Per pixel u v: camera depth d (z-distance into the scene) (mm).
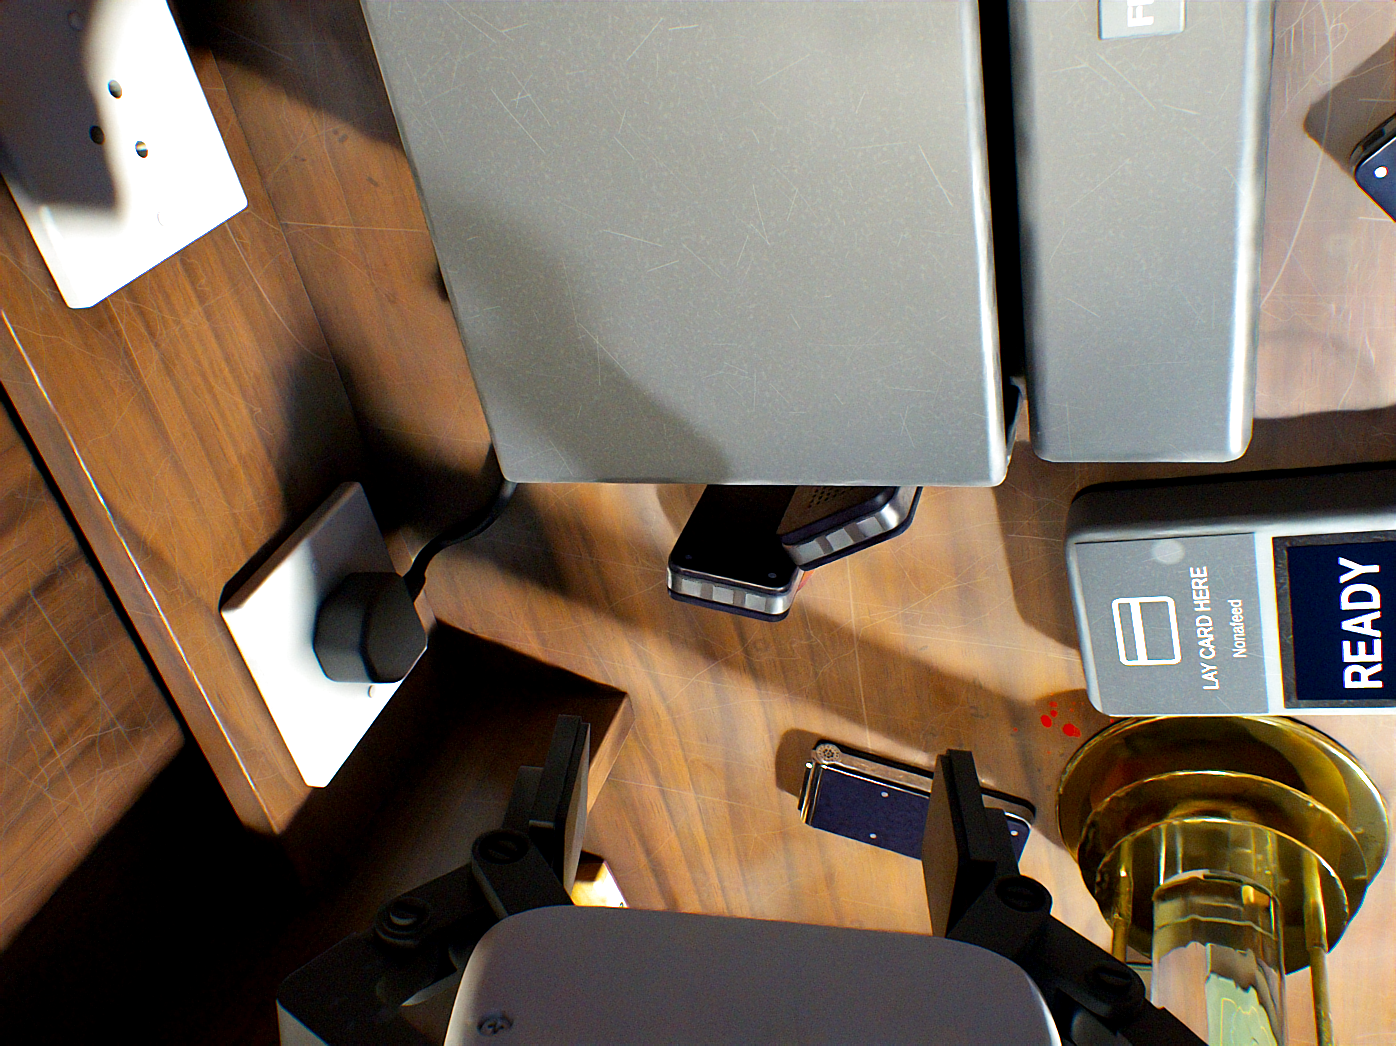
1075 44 257
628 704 570
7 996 431
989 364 291
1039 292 288
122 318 415
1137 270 278
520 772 282
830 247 286
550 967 212
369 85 444
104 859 469
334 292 498
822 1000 208
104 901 469
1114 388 295
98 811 467
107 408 409
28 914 439
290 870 492
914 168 271
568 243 306
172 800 501
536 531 534
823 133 273
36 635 444
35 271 385
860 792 540
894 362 297
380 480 544
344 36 436
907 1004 209
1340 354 394
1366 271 378
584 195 298
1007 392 332
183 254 441
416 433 524
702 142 282
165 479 431
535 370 329
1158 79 256
